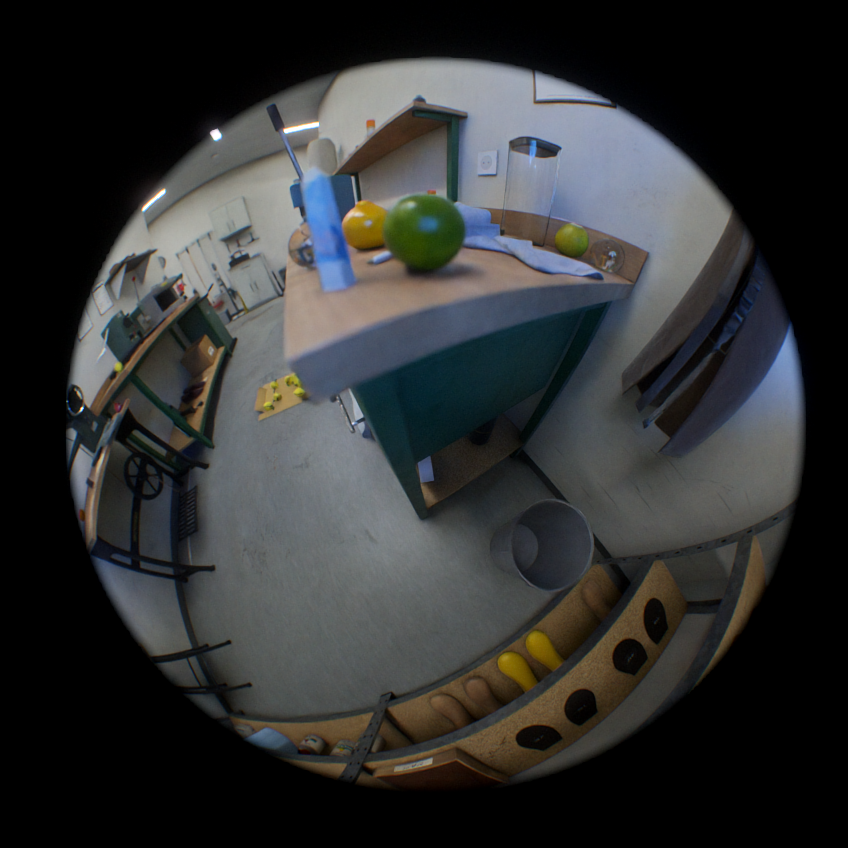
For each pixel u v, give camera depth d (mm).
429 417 350
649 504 443
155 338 556
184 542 651
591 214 254
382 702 352
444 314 128
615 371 431
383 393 194
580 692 172
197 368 1287
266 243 2159
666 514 386
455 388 329
